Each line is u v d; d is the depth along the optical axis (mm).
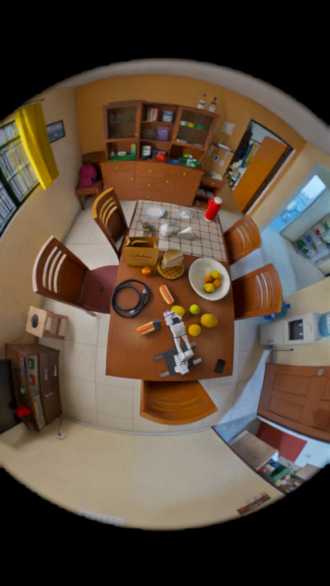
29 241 982
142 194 1851
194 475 396
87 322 1452
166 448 830
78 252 1687
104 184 1598
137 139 991
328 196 794
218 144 1027
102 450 646
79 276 1067
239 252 1119
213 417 1269
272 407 1059
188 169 1353
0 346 604
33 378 750
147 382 781
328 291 801
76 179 1427
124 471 424
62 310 1438
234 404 1346
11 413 324
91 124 681
